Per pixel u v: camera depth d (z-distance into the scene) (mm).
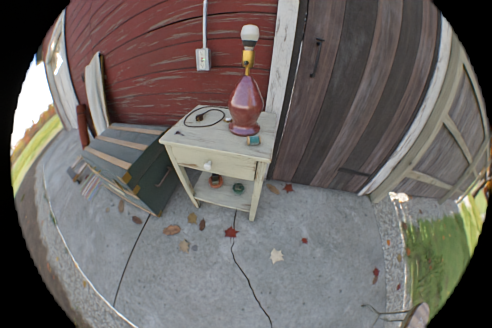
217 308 445
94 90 639
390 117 530
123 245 572
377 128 607
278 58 502
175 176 967
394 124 544
